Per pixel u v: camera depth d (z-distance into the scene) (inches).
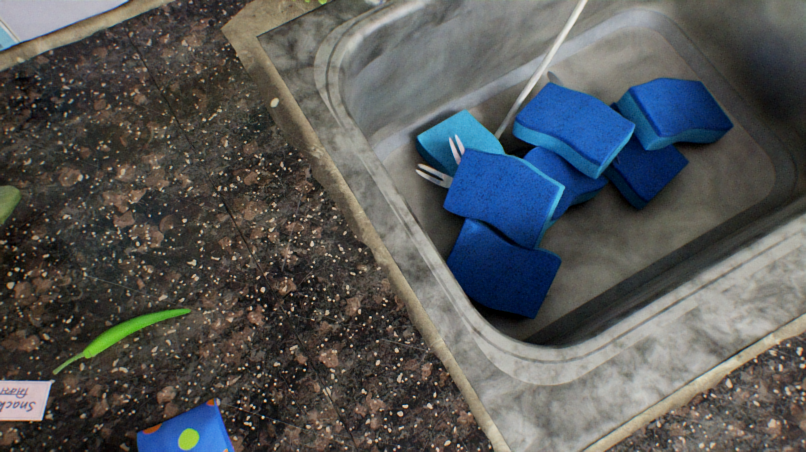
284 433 17.85
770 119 28.75
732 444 18.01
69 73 21.29
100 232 19.61
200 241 19.57
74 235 19.57
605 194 28.37
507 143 29.11
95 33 21.78
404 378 18.36
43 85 21.14
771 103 28.43
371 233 19.65
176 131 20.72
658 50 30.68
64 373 18.31
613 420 18.07
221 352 18.52
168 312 18.44
